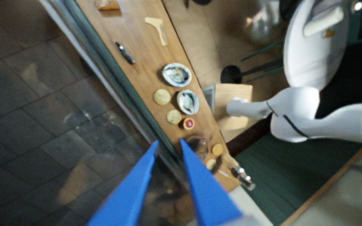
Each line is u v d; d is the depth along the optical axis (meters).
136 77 0.384
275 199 0.756
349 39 0.606
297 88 0.291
